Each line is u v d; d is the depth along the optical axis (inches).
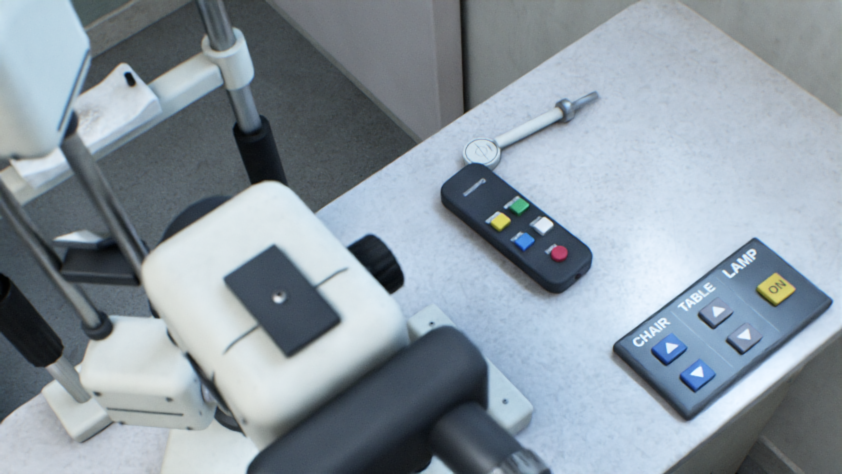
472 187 34.86
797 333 31.75
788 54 40.48
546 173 35.82
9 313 26.41
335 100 81.72
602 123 36.69
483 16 58.93
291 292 15.13
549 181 35.64
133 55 86.15
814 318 31.78
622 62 38.02
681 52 38.00
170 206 77.94
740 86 36.97
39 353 28.43
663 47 38.20
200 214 17.00
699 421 30.79
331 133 80.08
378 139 79.37
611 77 37.71
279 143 80.05
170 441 29.31
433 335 15.45
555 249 33.10
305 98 82.11
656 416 30.99
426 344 15.36
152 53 86.07
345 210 35.79
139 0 85.07
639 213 34.66
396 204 35.73
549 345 32.50
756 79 37.06
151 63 85.51
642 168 35.56
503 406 30.29
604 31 38.85
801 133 35.71
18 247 77.28
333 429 14.77
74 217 78.22
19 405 70.59
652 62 37.89
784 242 33.60
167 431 32.18
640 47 38.30
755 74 37.18
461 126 37.19
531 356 32.36
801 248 33.43
